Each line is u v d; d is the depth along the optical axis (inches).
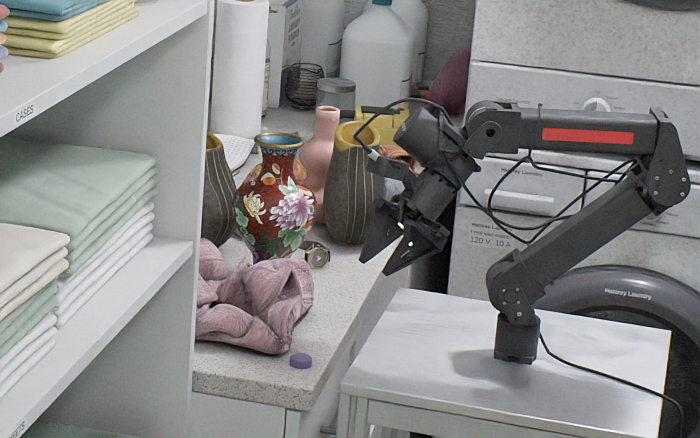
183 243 83.38
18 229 67.90
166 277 79.86
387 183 115.41
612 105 119.89
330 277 101.58
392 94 137.71
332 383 96.06
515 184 123.14
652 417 85.20
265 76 136.27
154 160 81.65
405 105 138.65
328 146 110.54
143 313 85.63
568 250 89.39
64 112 84.19
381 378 87.90
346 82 135.44
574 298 122.26
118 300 75.16
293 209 96.84
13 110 57.94
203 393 86.79
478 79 122.05
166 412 86.60
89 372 87.26
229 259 103.62
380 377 88.02
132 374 86.62
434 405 85.79
